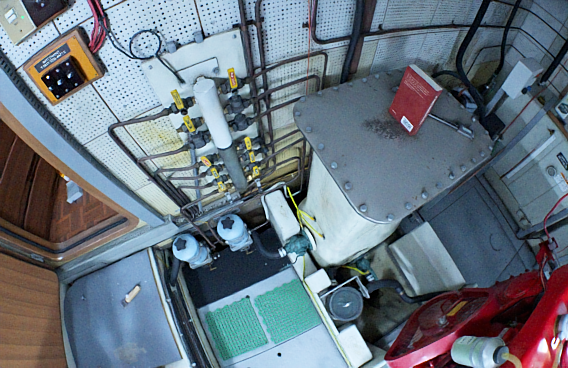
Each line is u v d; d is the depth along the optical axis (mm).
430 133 636
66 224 943
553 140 922
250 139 800
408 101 578
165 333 897
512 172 1324
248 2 472
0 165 615
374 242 1277
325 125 647
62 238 905
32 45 263
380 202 534
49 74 312
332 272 1180
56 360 540
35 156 900
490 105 1025
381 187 553
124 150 621
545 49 930
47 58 295
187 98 544
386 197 540
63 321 867
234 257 1448
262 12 510
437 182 557
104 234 912
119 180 722
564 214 941
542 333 271
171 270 1156
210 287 1354
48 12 226
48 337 565
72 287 958
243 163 990
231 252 1463
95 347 816
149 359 827
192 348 943
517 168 1271
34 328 511
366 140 621
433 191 545
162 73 505
